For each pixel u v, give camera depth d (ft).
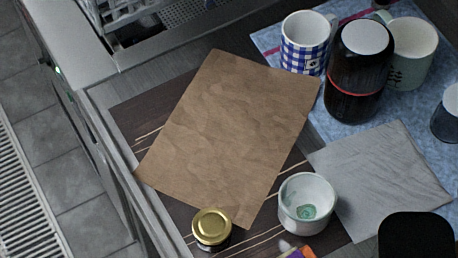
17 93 7.733
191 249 3.507
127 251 6.657
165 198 3.662
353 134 3.670
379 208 3.445
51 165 7.226
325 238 3.437
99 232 6.791
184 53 4.101
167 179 3.709
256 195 3.593
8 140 7.444
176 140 3.815
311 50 3.628
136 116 3.929
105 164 5.020
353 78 3.306
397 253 2.911
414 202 3.430
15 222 6.980
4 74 7.889
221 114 3.855
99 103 4.012
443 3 4.035
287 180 3.347
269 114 3.814
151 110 3.935
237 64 4.001
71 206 6.968
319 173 3.601
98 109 3.993
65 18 4.360
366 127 3.687
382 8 3.990
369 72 3.245
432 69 3.806
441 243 2.890
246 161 3.696
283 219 3.358
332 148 3.648
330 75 3.442
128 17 4.214
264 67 3.957
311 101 3.785
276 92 3.878
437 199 3.401
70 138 7.352
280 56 3.858
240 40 4.092
